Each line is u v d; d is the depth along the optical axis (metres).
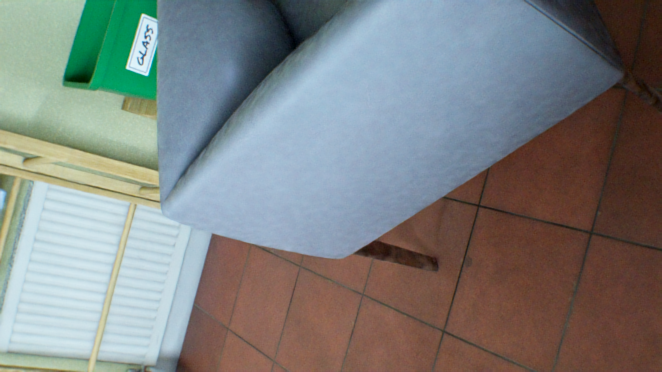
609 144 1.296
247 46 1.274
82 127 2.130
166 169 1.168
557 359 1.279
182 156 1.163
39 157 1.638
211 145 1.060
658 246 1.171
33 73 2.010
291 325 1.966
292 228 1.221
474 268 1.493
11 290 1.971
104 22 2.054
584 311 1.258
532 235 1.392
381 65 0.866
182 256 2.308
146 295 2.249
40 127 2.048
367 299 1.741
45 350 2.062
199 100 1.202
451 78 0.902
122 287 2.191
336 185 1.106
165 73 1.271
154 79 1.885
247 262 2.228
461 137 1.036
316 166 1.048
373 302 1.721
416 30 0.818
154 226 2.229
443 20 0.809
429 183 1.155
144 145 2.268
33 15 1.981
